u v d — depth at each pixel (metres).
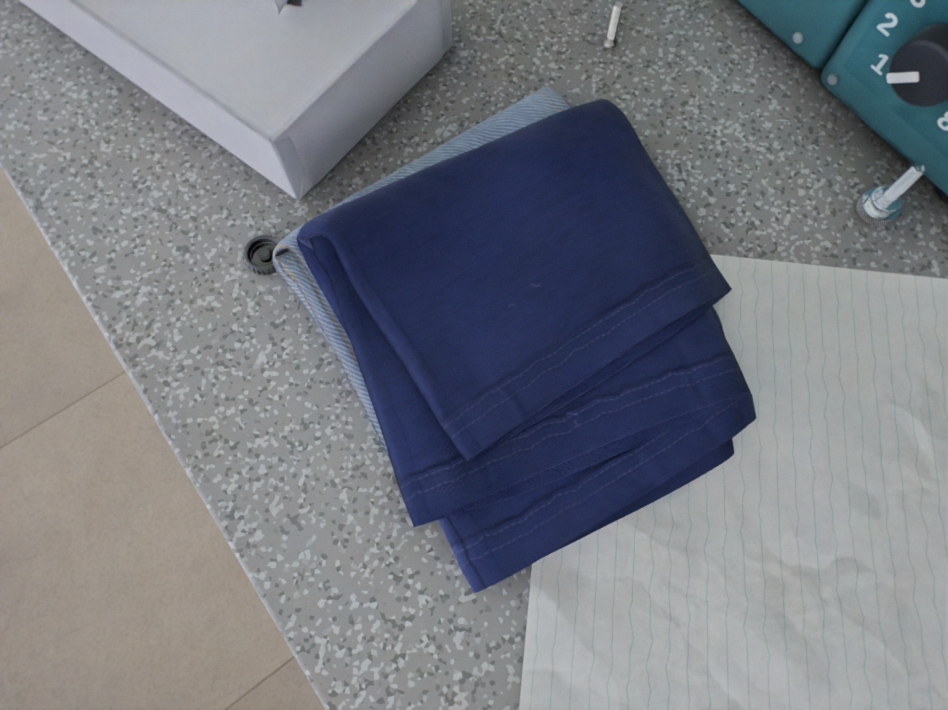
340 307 0.292
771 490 0.297
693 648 0.274
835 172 0.353
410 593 0.282
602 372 0.292
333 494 0.295
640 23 0.385
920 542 0.289
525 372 0.287
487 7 0.388
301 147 0.318
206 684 1.088
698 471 0.294
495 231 0.309
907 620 0.277
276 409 0.308
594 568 0.285
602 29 0.384
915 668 0.270
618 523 0.292
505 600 0.281
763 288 0.330
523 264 0.304
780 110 0.366
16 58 0.373
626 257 0.306
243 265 0.332
